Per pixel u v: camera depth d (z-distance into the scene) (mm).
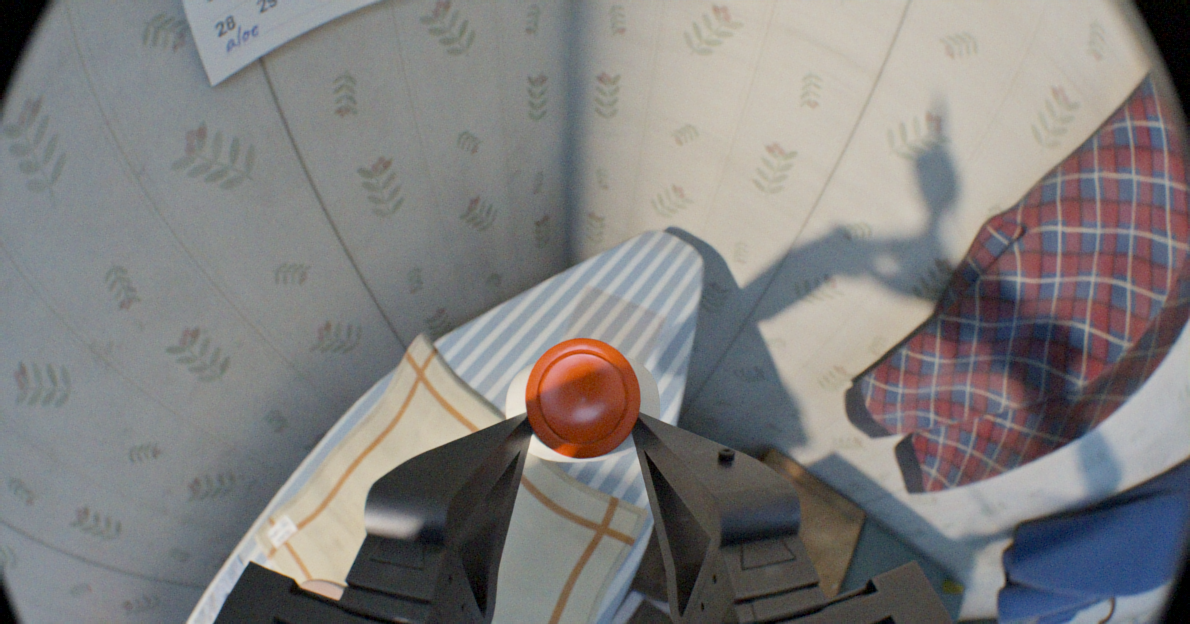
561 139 582
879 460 608
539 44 412
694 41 359
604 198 645
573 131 576
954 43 170
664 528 102
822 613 50
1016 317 223
